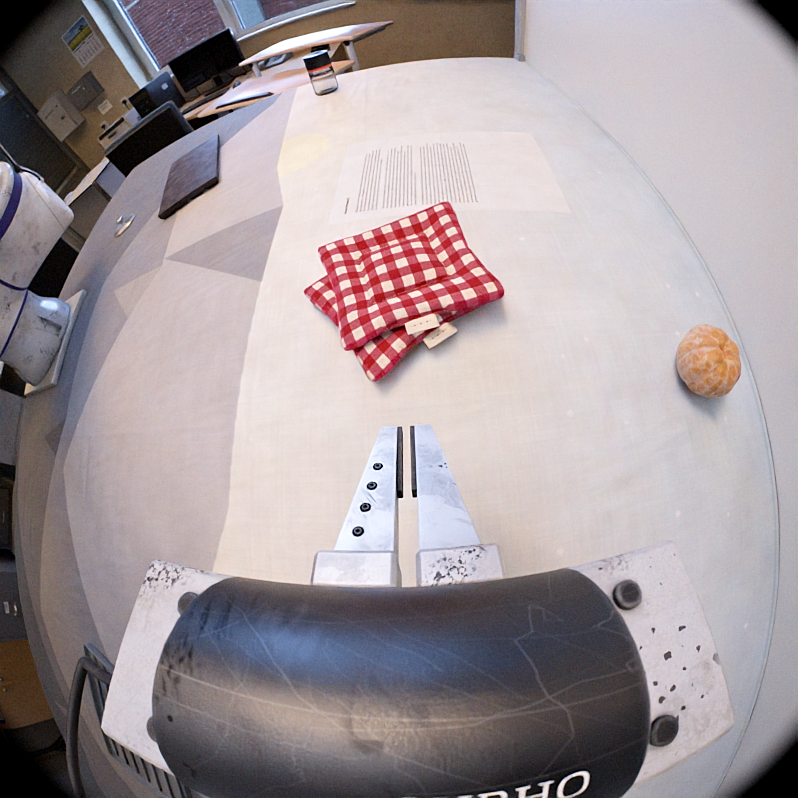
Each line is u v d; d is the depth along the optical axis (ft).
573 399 0.789
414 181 1.146
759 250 0.549
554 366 0.825
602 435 0.746
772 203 0.420
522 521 0.715
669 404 0.733
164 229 1.406
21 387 4.094
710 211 0.725
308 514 0.797
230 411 0.931
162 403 0.993
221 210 1.325
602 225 0.958
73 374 1.191
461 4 3.277
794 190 0.310
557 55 1.210
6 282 0.765
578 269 0.911
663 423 0.721
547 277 0.916
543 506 0.718
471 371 0.856
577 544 0.672
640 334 0.811
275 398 0.920
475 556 0.240
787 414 0.529
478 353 0.869
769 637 0.372
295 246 1.117
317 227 1.134
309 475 0.831
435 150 1.213
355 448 0.836
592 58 0.933
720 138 0.510
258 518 0.811
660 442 0.707
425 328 0.811
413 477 0.346
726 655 0.422
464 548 0.248
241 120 1.828
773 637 0.358
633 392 0.764
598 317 0.849
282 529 0.793
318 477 0.826
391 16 3.633
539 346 0.849
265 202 1.266
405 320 0.819
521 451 0.770
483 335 0.884
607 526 0.671
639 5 0.396
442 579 0.227
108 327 1.226
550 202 1.020
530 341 0.858
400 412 0.850
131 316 1.201
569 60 1.130
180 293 1.165
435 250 0.887
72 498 0.944
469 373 0.855
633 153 1.050
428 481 0.328
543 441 0.768
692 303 0.811
